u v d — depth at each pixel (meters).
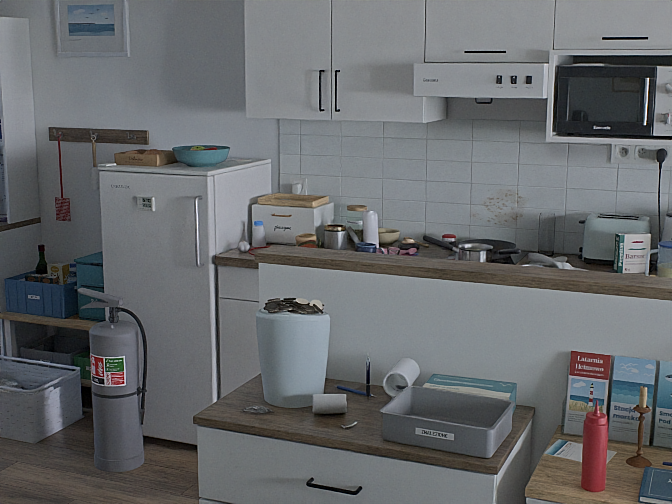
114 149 4.841
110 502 3.774
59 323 4.669
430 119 3.930
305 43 3.982
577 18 3.545
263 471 2.438
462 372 2.620
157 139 4.732
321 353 2.538
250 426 2.421
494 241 4.095
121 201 4.133
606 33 3.515
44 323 4.706
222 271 4.020
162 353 4.193
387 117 3.901
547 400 2.541
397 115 3.883
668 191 3.839
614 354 2.450
